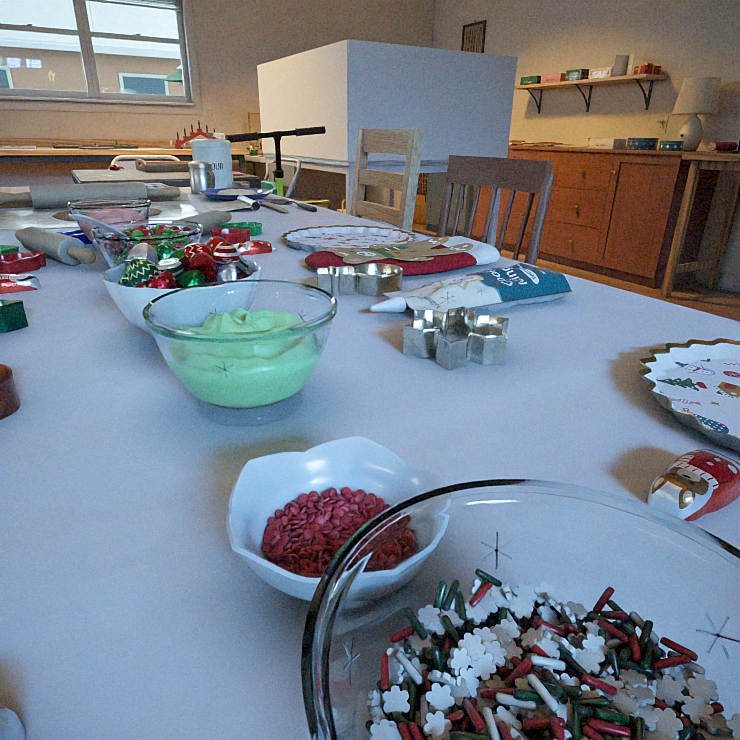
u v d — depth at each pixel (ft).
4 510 0.865
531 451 1.047
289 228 3.475
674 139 12.436
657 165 11.392
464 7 17.472
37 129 14.606
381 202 20.387
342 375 1.366
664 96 12.456
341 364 1.431
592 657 0.486
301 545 0.730
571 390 1.302
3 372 1.203
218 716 0.564
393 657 0.491
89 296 1.989
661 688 0.472
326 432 1.104
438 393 1.278
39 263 2.382
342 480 0.849
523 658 0.494
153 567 0.756
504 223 4.742
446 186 5.282
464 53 9.952
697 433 1.120
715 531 0.840
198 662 0.621
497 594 0.548
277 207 4.221
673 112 11.507
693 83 11.047
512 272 1.969
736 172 11.216
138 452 1.026
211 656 0.629
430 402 1.234
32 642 0.643
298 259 2.621
